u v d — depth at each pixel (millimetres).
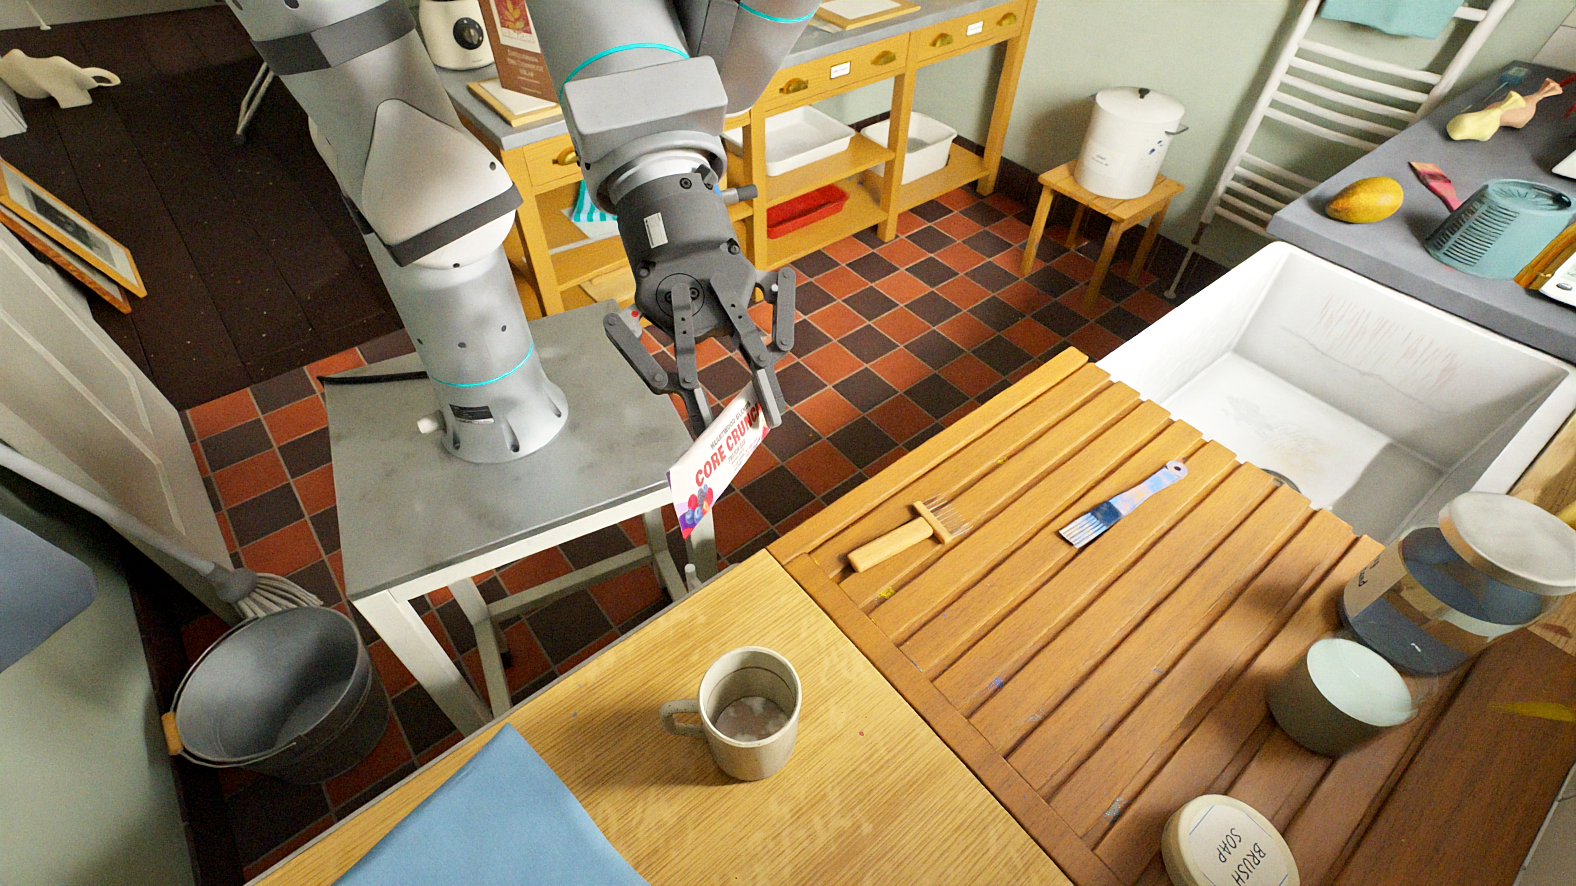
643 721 657
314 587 1746
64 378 1489
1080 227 2731
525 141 1652
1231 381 1379
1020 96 2793
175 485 1708
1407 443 1267
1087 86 2569
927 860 587
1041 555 791
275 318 2415
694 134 476
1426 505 1149
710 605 737
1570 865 560
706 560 1060
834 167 2453
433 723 1536
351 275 2583
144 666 1449
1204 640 727
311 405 2151
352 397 983
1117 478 866
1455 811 626
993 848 594
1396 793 634
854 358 2342
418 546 827
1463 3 1782
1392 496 1200
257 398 2165
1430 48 1856
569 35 476
